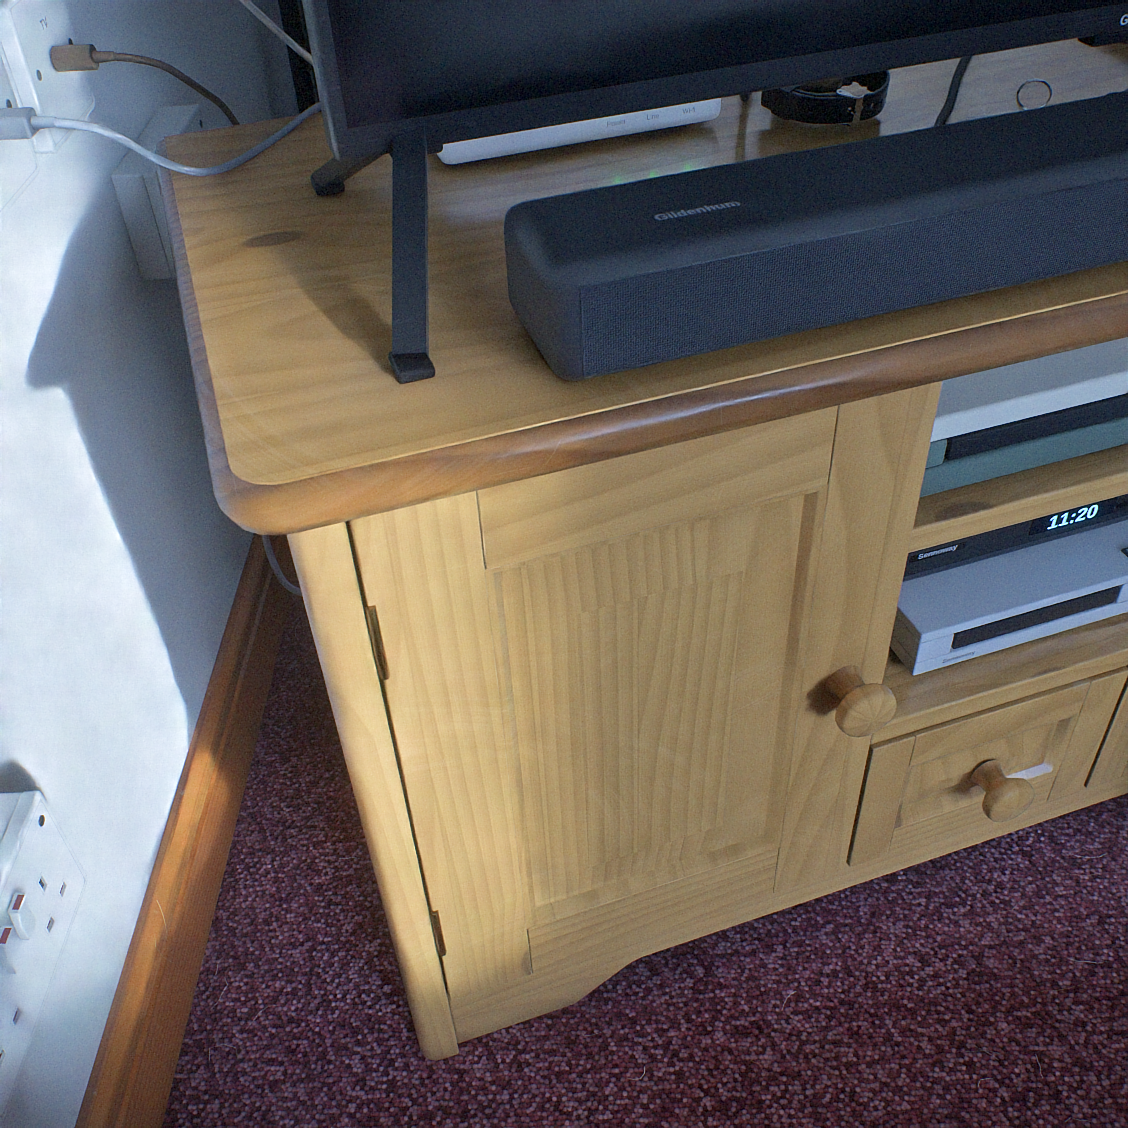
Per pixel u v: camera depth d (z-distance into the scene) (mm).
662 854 785
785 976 889
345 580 544
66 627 740
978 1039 845
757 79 620
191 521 984
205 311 595
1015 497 704
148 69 926
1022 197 531
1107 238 561
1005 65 822
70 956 727
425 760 639
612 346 506
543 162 725
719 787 751
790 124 755
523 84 580
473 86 573
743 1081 829
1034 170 535
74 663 750
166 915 849
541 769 688
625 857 768
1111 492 724
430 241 646
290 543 531
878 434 597
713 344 523
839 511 624
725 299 510
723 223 506
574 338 499
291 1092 838
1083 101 597
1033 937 905
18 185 648
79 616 760
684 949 910
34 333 713
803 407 537
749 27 600
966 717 799
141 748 855
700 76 608
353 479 484
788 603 670
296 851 997
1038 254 553
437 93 569
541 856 745
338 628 561
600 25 575
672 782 730
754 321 523
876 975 887
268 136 779
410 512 530
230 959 921
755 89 624
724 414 523
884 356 539
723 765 737
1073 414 698
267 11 1306
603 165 717
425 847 687
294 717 1114
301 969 912
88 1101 735
